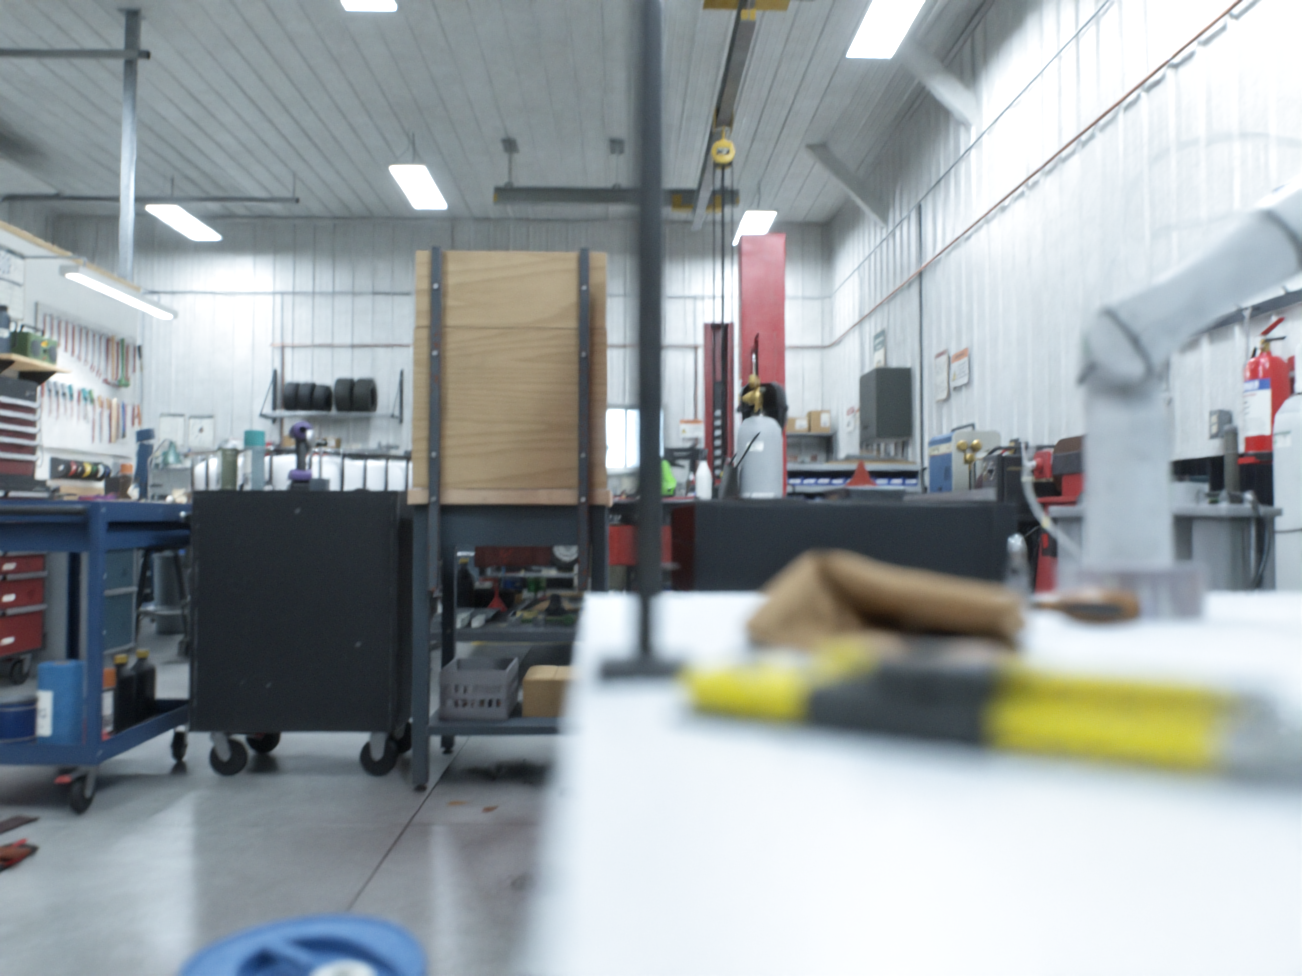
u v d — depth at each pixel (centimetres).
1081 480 434.3
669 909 23.8
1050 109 572.3
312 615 308.7
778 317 680.1
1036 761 38.4
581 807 32.2
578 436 296.1
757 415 496.6
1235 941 21.9
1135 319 112.6
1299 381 331.0
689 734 43.1
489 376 298.2
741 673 50.0
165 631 689.4
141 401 1148.4
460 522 299.1
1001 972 20.4
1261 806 32.3
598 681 55.1
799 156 965.3
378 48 743.3
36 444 484.6
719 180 1033.6
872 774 36.4
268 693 307.5
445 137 918.9
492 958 184.0
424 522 298.7
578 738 42.3
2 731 286.7
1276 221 109.3
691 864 26.9
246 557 308.5
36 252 565.2
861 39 641.6
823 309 1179.0
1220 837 29.1
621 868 26.6
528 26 710.2
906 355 865.0
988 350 668.6
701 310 1174.2
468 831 258.9
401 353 1161.3
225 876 225.2
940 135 766.6
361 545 309.8
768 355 661.3
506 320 298.9
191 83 802.9
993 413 660.3
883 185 942.0
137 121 880.1
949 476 610.5
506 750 349.6
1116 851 27.9
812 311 1178.5
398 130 902.2
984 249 672.6
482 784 304.8
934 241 786.0
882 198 946.4
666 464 673.7
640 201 58.3
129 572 541.0
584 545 295.1
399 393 1153.6
